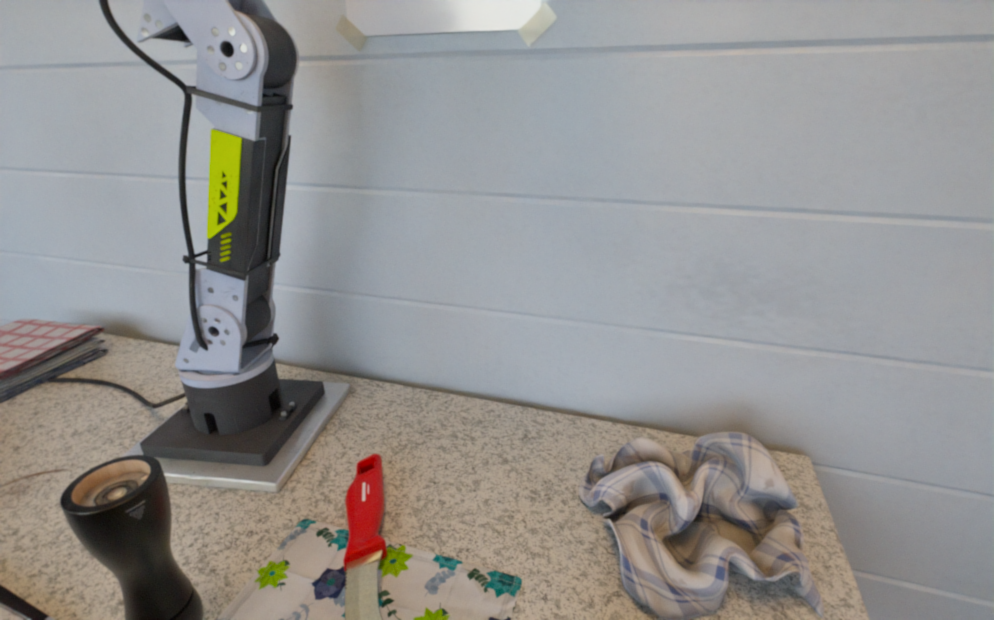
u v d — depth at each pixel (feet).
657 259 1.763
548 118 1.695
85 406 2.112
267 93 1.524
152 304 2.657
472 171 1.847
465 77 1.726
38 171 2.551
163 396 2.176
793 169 1.535
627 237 1.766
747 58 1.463
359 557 1.362
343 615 1.259
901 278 1.558
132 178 2.371
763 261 1.660
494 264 1.963
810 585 1.283
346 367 2.406
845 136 1.464
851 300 1.625
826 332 1.686
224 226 1.506
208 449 1.715
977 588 1.865
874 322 1.629
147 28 1.322
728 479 1.507
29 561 1.415
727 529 1.445
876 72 1.387
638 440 1.638
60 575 1.373
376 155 1.939
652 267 1.780
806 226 1.583
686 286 1.769
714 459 1.545
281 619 1.250
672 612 1.240
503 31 1.635
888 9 1.330
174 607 1.109
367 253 2.123
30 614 1.250
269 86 1.448
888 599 1.995
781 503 1.466
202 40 1.305
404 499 1.618
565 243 1.843
